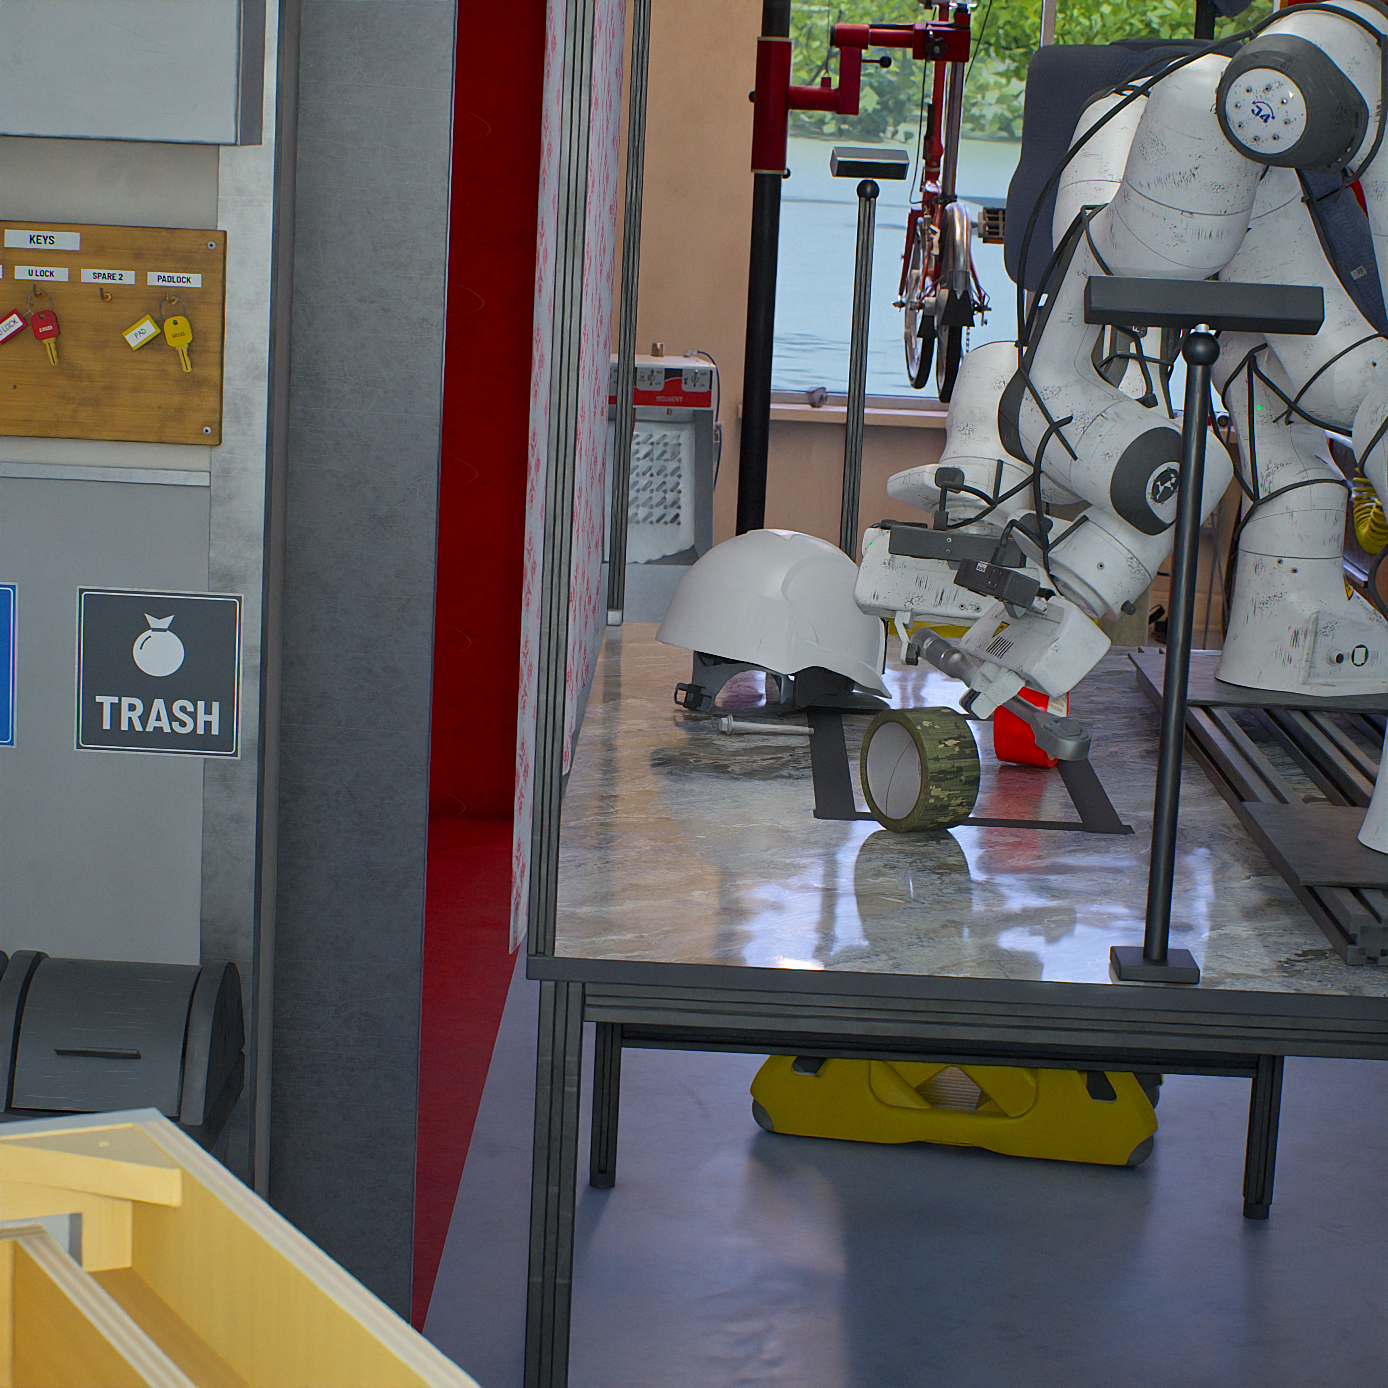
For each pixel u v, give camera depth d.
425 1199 3.990
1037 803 3.012
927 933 2.501
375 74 3.152
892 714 2.849
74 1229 1.423
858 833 2.845
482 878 5.684
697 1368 3.489
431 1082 4.474
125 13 2.819
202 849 3.111
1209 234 2.645
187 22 2.820
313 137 3.163
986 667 2.886
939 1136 4.274
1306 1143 4.387
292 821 3.281
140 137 2.838
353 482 3.221
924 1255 3.877
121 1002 2.890
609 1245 3.859
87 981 2.912
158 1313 1.372
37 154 3.000
